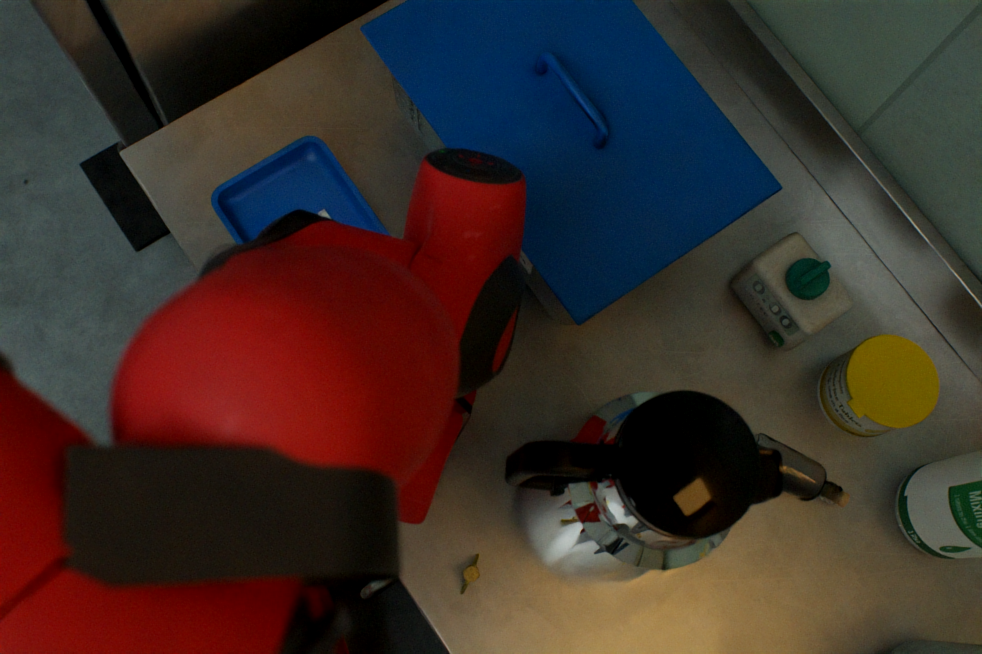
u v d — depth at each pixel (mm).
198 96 1051
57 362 1813
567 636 884
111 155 1749
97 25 896
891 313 988
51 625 246
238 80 1072
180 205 963
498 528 905
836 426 949
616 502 671
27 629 244
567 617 889
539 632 883
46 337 1823
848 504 934
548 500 793
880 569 920
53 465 270
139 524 266
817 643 899
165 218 958
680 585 903
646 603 897
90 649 248
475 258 629
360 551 297
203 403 289
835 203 1014
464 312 607
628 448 643
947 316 961
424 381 350
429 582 888
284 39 1059
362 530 300
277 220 635
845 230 1007
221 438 289
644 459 639
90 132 1934
